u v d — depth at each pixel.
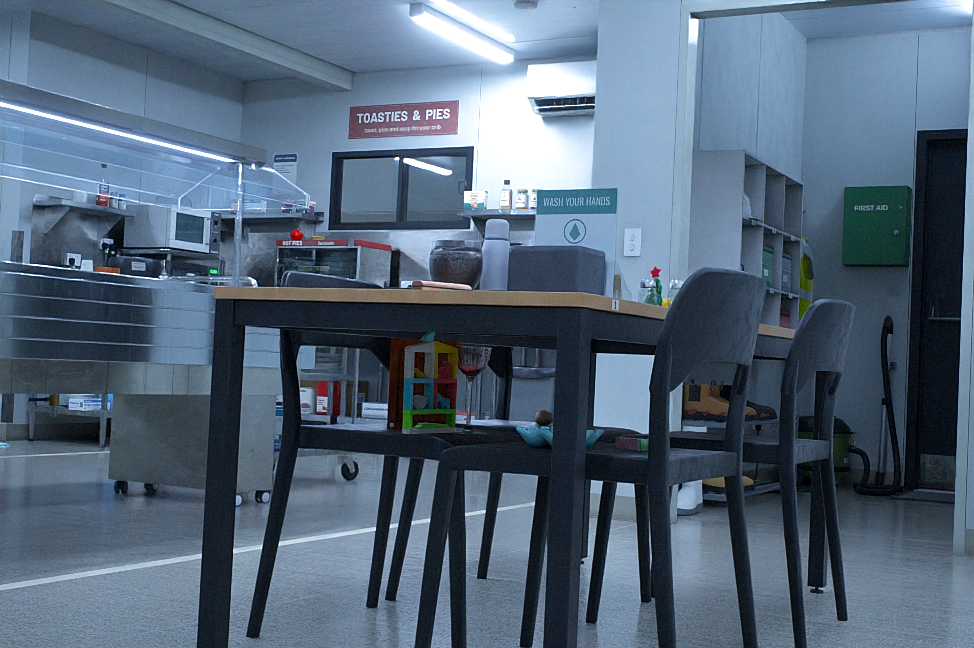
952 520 6.036
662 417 2.258
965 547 4.768
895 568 4.361
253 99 10.089
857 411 7.833
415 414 2.945
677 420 5.372
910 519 5.991
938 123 7.701
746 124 7.074
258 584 2.820
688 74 5.380
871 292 7.831
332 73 9.430
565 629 2.221
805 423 7.503
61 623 2.873
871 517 5.997
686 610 3.396
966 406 4.791
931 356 7.721
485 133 9.120
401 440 2.718
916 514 6.238
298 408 2.831
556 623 2.230
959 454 4.794
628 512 5.384
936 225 7.746
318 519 4.944
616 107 5.506
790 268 6.936
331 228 9.681
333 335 3.065
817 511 3.774
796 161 7.965
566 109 8.708
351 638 2.860
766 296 6.672
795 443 3.118
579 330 2.238
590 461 2.359
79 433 8.743
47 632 2.776
